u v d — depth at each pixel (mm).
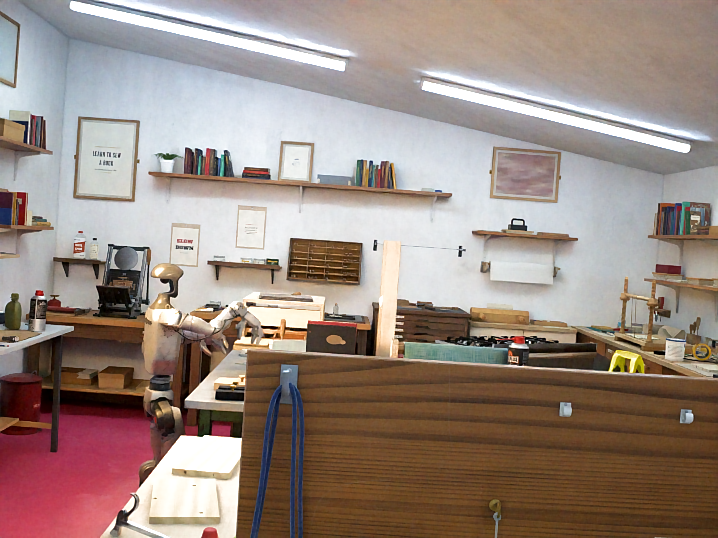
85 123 6316
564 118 4942
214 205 6380
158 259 6385
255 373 990
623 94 4245
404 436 998
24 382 5224
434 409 997
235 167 6372
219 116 6351
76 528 3734
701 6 2782
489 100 4925
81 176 6332
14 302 4626
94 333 5797
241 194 6382
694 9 2826
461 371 996
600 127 4951
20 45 5380
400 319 5925
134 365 6415
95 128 6319
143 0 4558
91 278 6377
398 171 6408
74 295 6379
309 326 3761
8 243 5437
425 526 1003
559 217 6458
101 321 5776
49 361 6395
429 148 6407
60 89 6212
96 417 5896
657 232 5994
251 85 6348
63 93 6285
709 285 5340
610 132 4964
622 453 1006
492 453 1002
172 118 6342
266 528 998
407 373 995
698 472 1010
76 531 3697
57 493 4192
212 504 2015
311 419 994
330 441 996
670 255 6240
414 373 995
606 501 1008
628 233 6479
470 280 6460
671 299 6163
